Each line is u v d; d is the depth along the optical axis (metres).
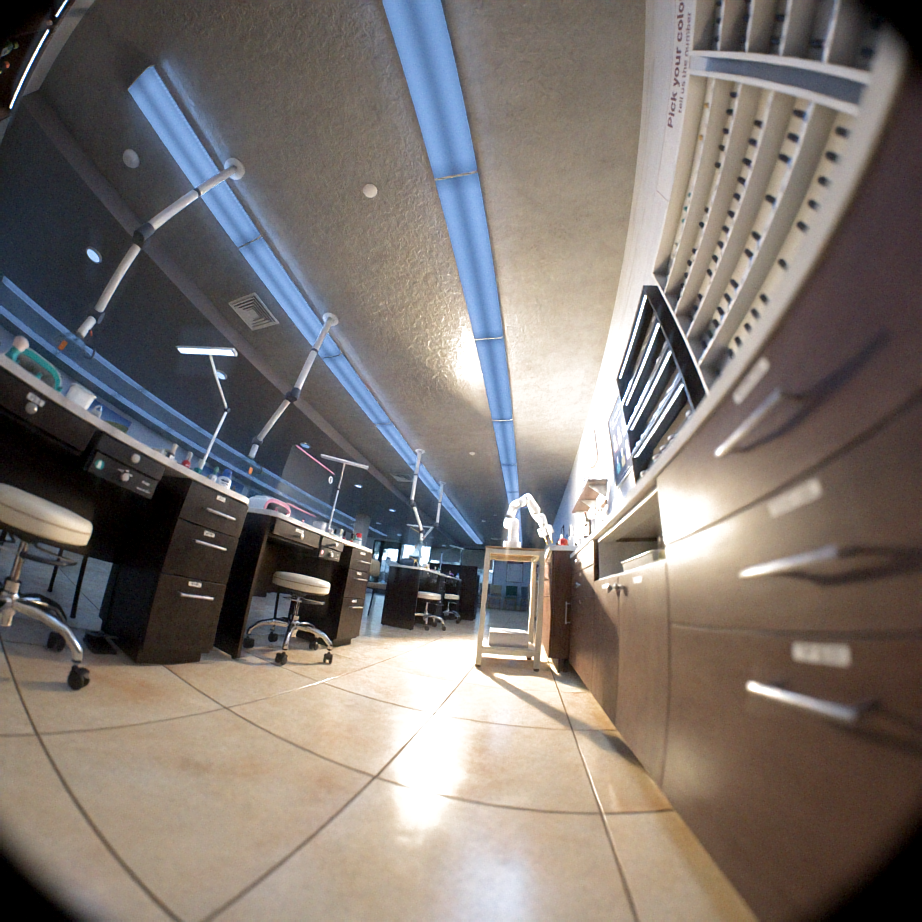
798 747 0.139
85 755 0.225
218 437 4.492
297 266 1.879
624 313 1.729
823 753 0.109
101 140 0.819
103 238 1.311
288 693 0.900
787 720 0.168
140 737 0.358
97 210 1.114
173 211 0.942
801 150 0.257
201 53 0.622
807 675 0.166
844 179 0.106
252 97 0.884
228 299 2.138
